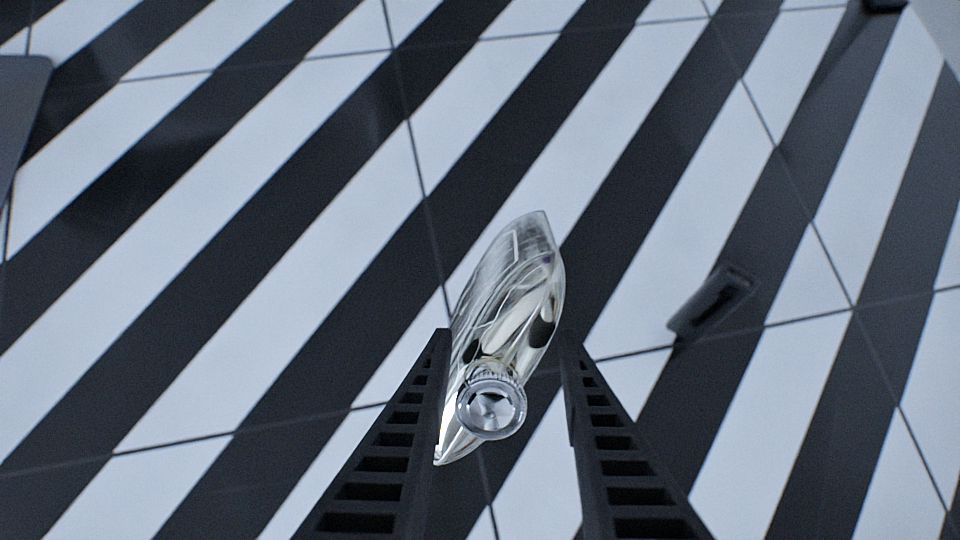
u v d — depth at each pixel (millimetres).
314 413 596
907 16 902
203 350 612
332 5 816
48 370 591
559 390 625
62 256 641
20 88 720
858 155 783
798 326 676
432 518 565
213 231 667
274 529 551
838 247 722
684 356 650
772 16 876
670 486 132
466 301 259
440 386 172
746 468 607
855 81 837
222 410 590
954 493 612
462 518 567
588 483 136
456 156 732
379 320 640
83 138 702
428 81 775
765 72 829
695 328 617
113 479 556
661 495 133
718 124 784
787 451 617
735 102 802
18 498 542
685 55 829
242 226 672
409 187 709
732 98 804
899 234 737
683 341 657
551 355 639
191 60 760
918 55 870
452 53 797
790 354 661
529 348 195
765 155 770
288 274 653
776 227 727
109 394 587
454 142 740
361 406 602
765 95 811
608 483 134
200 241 661
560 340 197
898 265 719
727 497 594
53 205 664
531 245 224
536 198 716
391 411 159
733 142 774
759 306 682
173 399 590
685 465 603
